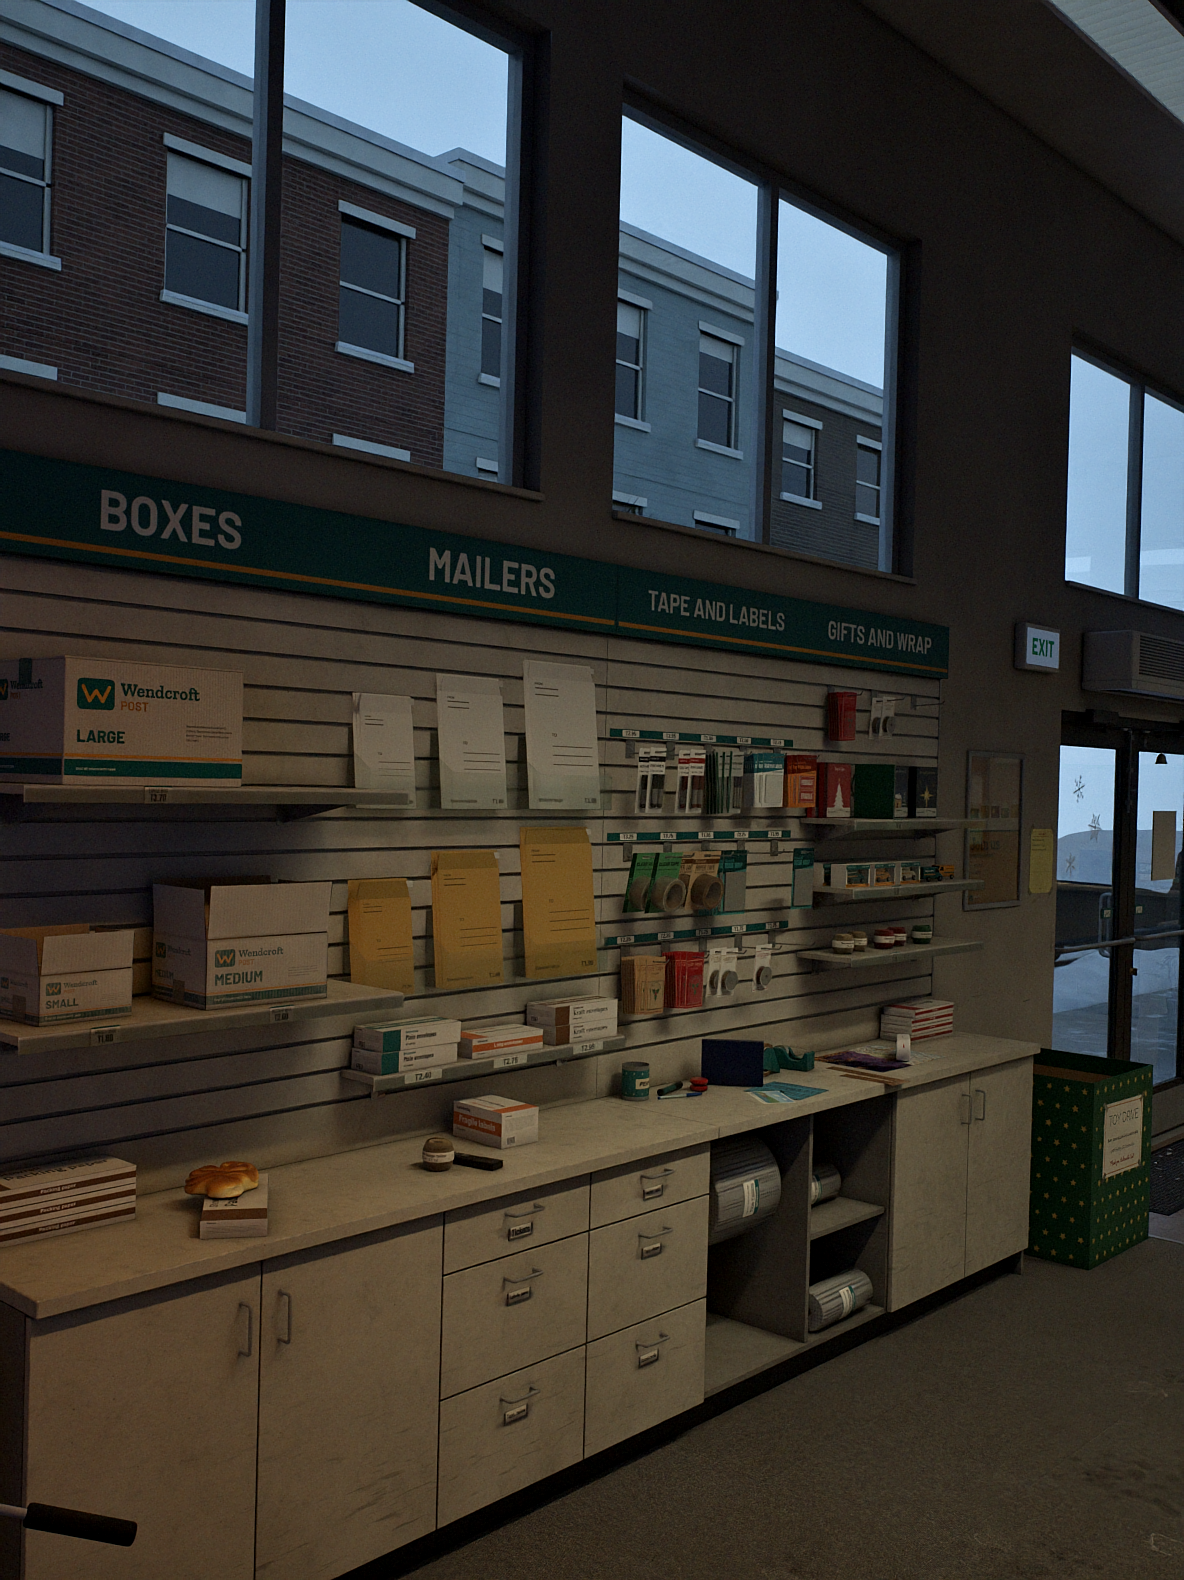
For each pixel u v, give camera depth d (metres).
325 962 3.213
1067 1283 5.349
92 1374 2.655
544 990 4.105
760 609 4.758
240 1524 2.898
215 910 3.010
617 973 4.348
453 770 3.769
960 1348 4.702
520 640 4.002
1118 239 6.842
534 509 4.056
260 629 3.383
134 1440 2.721
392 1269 3.170
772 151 4.829
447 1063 3.684
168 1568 2.781
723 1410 4.177
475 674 3.897
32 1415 2.573
